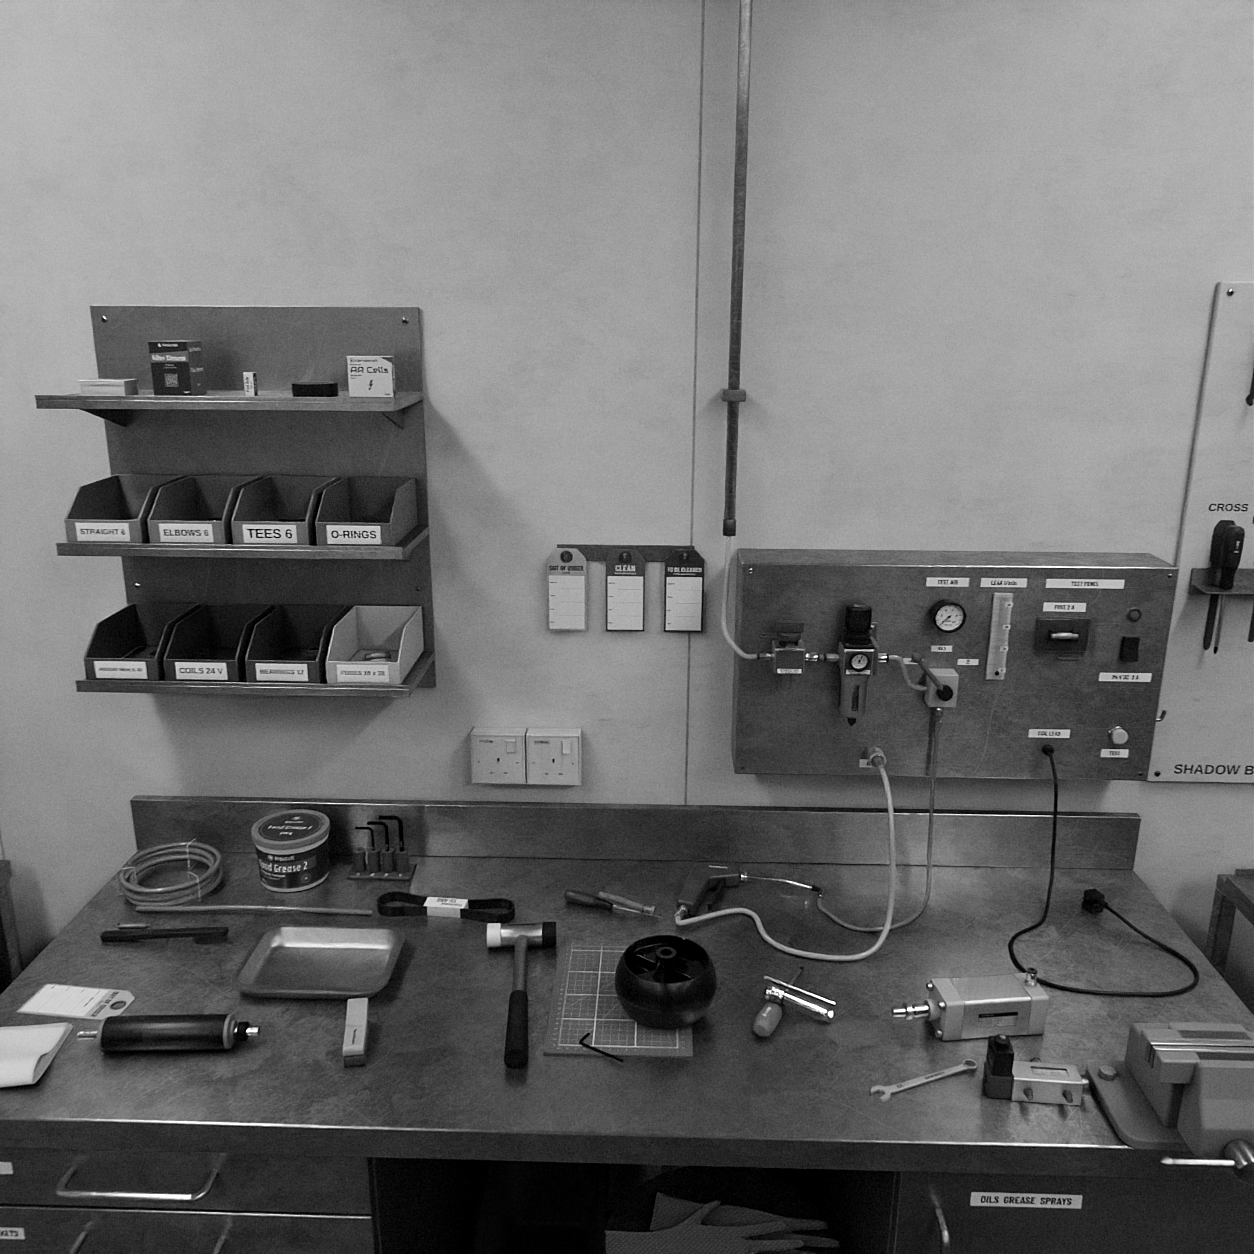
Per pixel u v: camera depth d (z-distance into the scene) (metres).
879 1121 1.199
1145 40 1.477
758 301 1.586
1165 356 1.590
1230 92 1.492
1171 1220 1.213
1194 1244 1.221
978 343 1.593
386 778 1.814
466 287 1.593
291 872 1.642
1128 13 1.469
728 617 1.720
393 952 1.460
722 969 1.470
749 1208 1.453
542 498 1.676
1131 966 1.481
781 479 1.657
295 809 1.729
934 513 1.664
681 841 1.744
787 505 1.668
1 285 1.612
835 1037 1.334
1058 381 1.605
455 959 1.489
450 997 1.408
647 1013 1.318
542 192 1.554
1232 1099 1.097
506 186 1.553
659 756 1.789
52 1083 1.250
